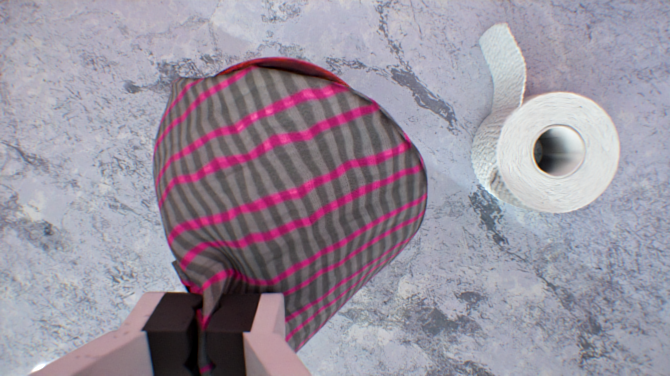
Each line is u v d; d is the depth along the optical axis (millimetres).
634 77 285
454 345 301
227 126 106
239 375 101
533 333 299
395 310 301
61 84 297
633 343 297
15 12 294
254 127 105
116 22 293
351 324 302
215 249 113
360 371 304
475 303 299
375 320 302
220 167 106
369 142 110
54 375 83
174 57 293
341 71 291
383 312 301
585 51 285
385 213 122
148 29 292
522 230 294
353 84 291
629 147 288
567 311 297
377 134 109
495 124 253
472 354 301
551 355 300
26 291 308
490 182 264
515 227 294
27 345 310
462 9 285
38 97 298
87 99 297
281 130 104
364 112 107
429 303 300
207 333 97
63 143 299
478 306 299
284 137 104
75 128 298
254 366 92
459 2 285
